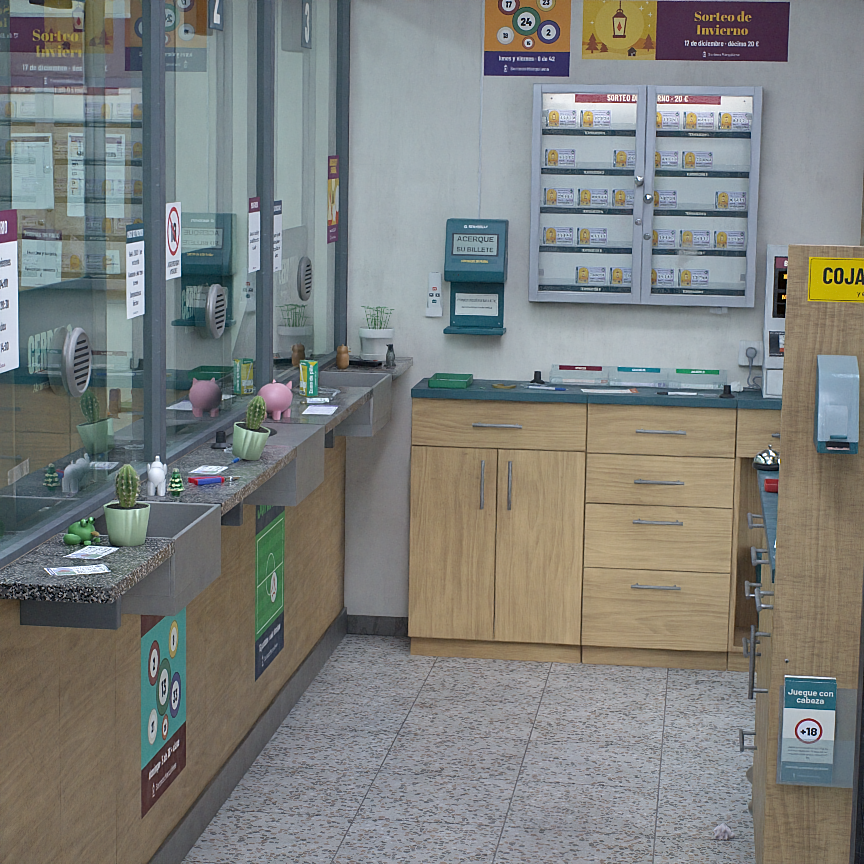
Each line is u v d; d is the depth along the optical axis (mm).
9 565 3829
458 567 7142
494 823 5529
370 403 6524
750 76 7090
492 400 7043
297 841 5365
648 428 6985
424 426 7087
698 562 7028
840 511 4049
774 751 4135
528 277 7290
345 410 6013
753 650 4598
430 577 7161
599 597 7091
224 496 4572
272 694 6313
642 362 7279
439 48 7217
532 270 7202
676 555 7035
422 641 7259
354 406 6167
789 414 4035
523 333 7321
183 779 5236
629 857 5288
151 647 4877
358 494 7485
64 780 4235
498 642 7223
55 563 3853
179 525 4495
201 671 5387
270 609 6235
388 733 6331
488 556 7123
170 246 5001
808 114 7082
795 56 7060
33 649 4005
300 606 6712
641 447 6998
